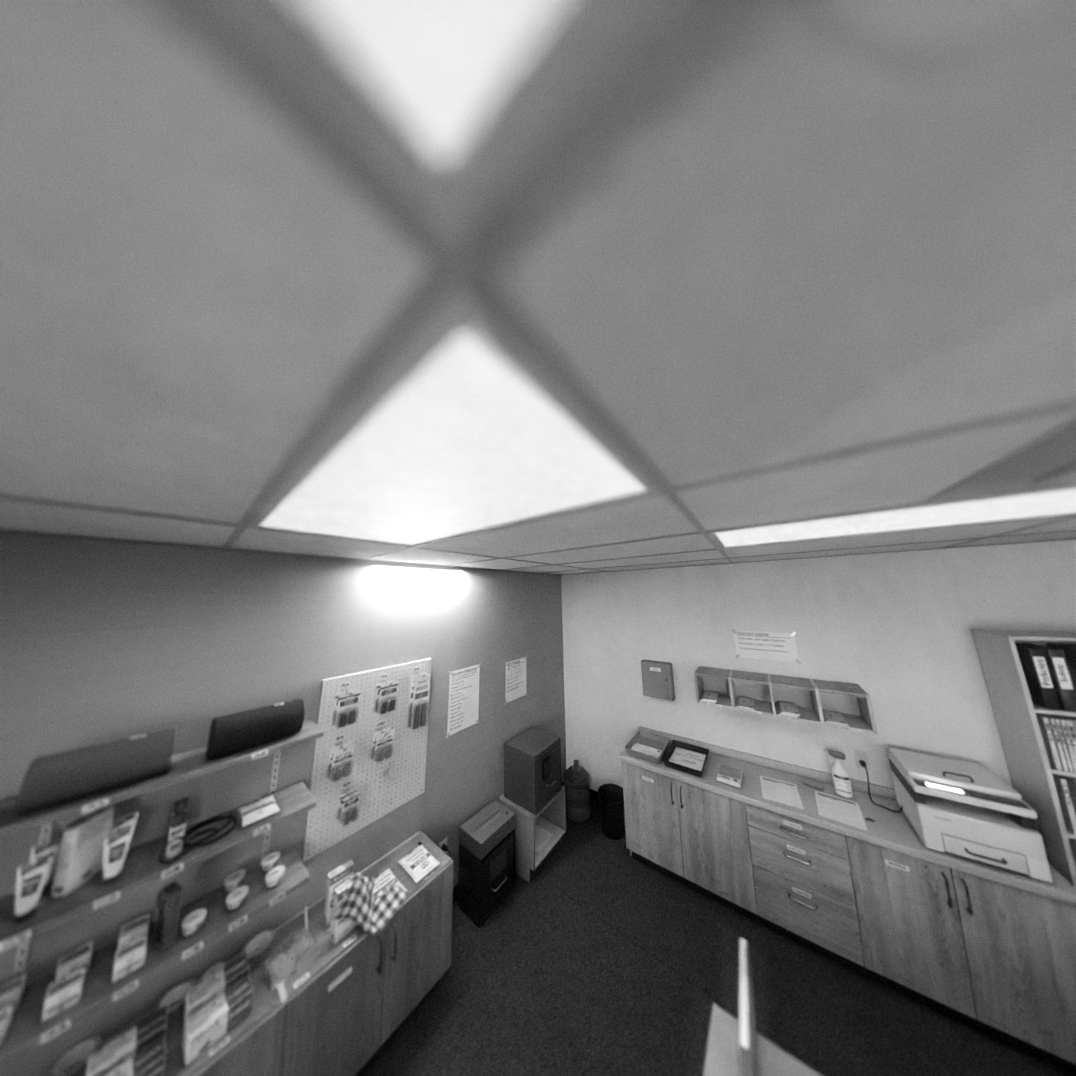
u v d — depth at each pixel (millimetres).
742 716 2287
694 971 1521
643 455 502
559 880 2078
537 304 234
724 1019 869
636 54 116
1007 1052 1120
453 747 2108
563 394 334
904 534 1285
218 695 1231
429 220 172
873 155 147
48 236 169
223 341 257
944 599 1743
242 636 1320
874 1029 1246
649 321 251
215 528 947
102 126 128
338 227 179
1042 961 1107
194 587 1220
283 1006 993
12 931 697
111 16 100
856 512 881
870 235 184
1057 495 737
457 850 2012
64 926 857
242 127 135
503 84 125
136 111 125
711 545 1519
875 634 1908
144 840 1016
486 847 1885
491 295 221
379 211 168
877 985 1402
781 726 2131
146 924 939
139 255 185
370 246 190
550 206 172
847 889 1504
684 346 277
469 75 124
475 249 190
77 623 975
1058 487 657
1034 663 1346
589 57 116
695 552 1787
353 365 289
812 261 202
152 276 199
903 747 1750
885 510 854
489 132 137
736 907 1822
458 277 207
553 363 290
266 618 1397
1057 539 1510
